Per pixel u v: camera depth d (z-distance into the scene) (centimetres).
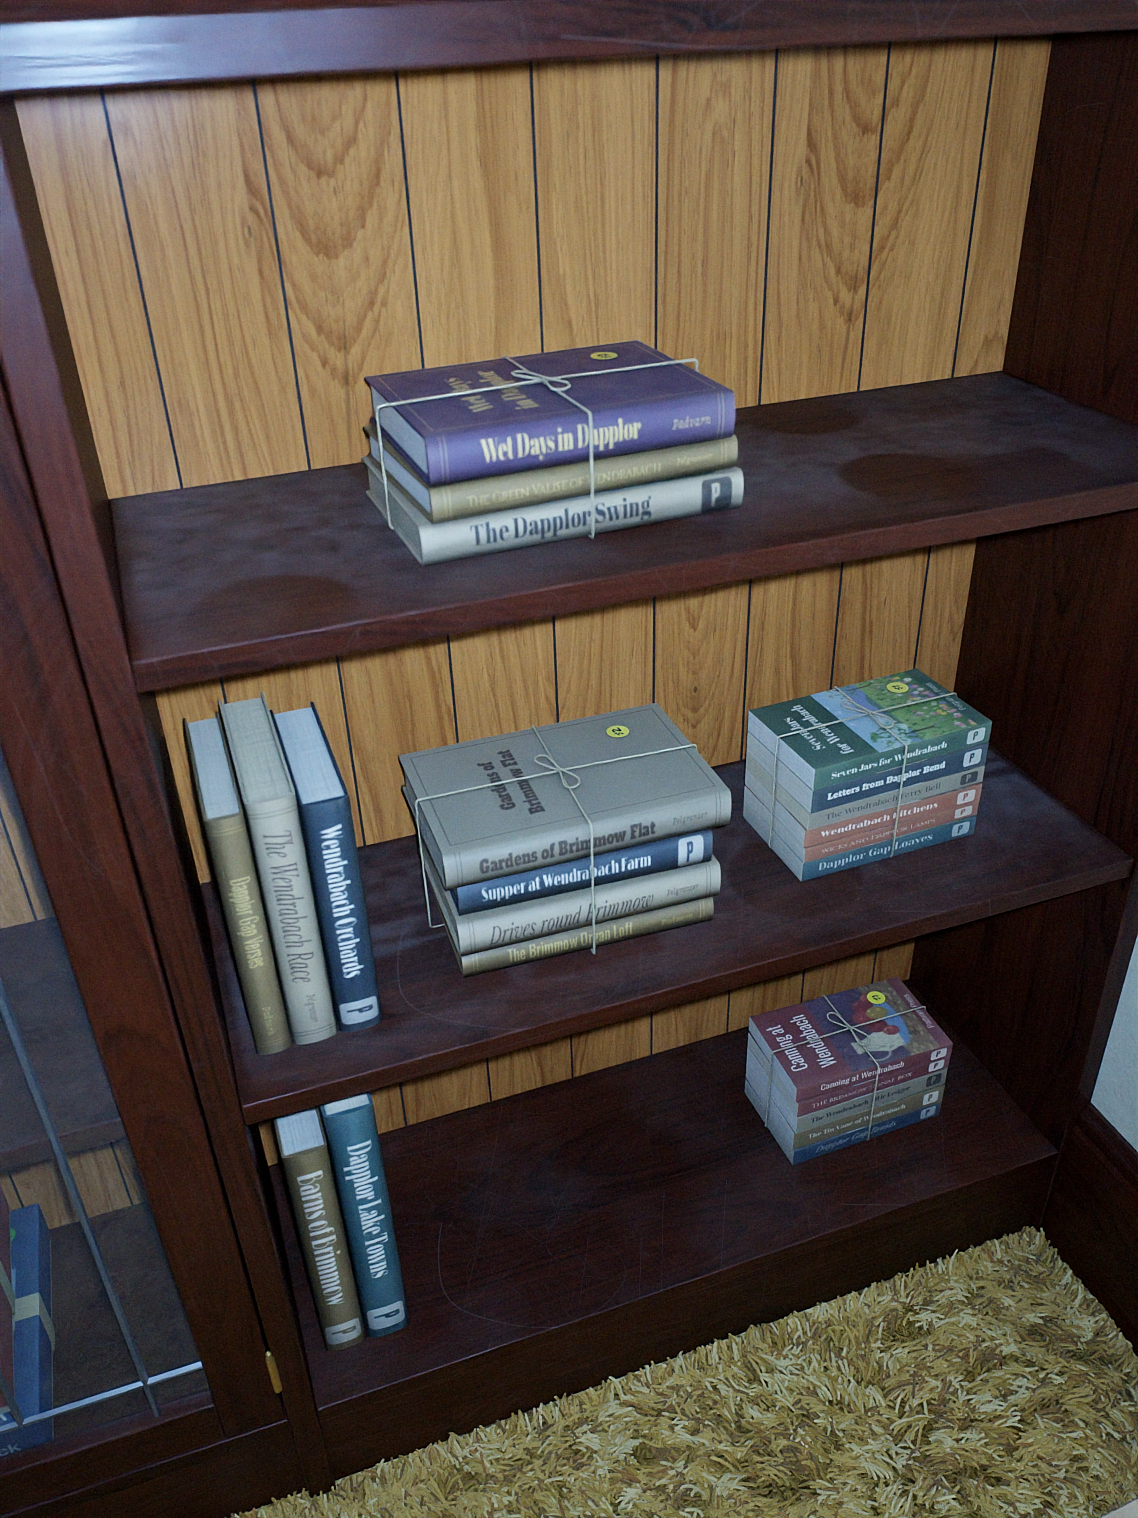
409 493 80.3
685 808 95.0
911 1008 129.8
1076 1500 111.0
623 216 92.4
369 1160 100.3
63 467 61.5
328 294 88.1
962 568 120.3
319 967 88.9
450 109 84.8
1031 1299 128.3
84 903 74.2
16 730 67.4
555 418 76.0
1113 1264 123.6
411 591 74.7
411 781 98.2
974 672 123.9
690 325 98.5
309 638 71.0
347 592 74.9
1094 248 97.2
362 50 56.9
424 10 56.9
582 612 108.3
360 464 94.4
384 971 98.3
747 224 95.9
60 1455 98.5
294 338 88.8
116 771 70.6
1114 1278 124.0
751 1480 114.2
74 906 74.0
